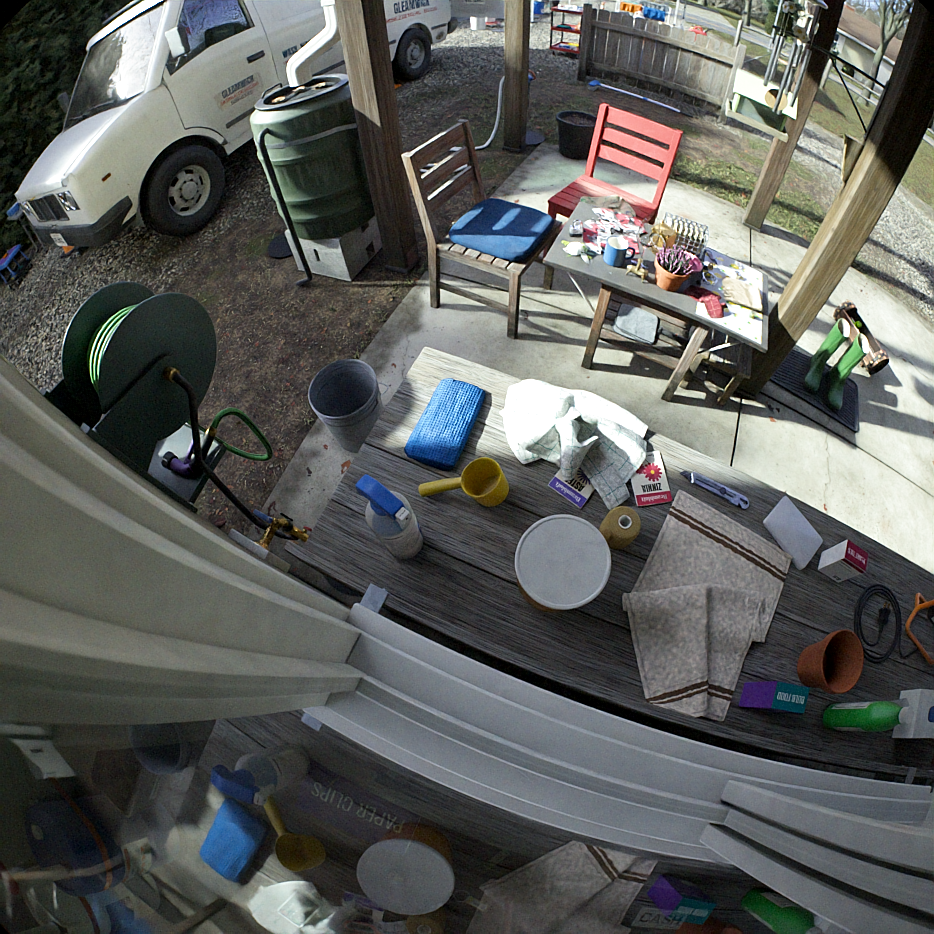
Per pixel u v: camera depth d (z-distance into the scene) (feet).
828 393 6.479
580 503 2.897
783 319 4.954
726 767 1.748
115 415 2.491
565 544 2.379
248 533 5.837
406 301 7.426
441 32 12.219
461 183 5.855
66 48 6.398
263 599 1.086
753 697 2.193
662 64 10.972
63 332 8.143
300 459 6.269
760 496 2.888
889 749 1.975
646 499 2.893
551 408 3.146
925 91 1.330
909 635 2.304
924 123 1.634
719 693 2.358
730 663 2.430
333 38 3.735
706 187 9.398
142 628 0.665
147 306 2.466
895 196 11.328
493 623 2.630
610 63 11.891
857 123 17.246
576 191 6.569
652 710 2.169
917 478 5.834
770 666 2.404
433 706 1.849
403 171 6.013
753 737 2.035
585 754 1.734
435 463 3.003
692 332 7.076
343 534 2.871
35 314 8.750
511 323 6.703
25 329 8.506
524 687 1.998
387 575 2.760
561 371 6.743
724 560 2.705
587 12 9.850
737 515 2.839
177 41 4.530
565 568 2.328
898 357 7.040
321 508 5.965
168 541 0.819
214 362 3.374
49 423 0.488
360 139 5.271
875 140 2.264
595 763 1.713
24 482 0.370
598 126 5.960
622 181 9.140
